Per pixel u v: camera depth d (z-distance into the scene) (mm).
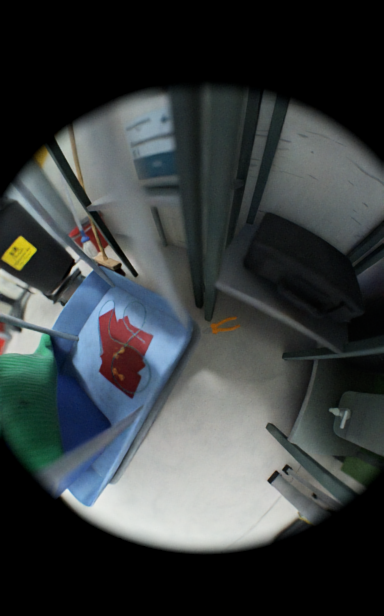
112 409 261
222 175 72
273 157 144
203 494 225
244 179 230
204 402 409
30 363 126
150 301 349
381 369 149
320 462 234
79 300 317
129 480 229
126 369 306
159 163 132
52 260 359
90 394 270
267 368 456
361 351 141
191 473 277
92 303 374
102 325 360
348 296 152
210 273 230
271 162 155
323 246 211
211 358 476
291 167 156
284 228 219
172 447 328
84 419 179
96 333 354
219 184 82
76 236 522
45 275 348
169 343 348
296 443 212
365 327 215
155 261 88
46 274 351
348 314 163
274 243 191
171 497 209
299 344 491
